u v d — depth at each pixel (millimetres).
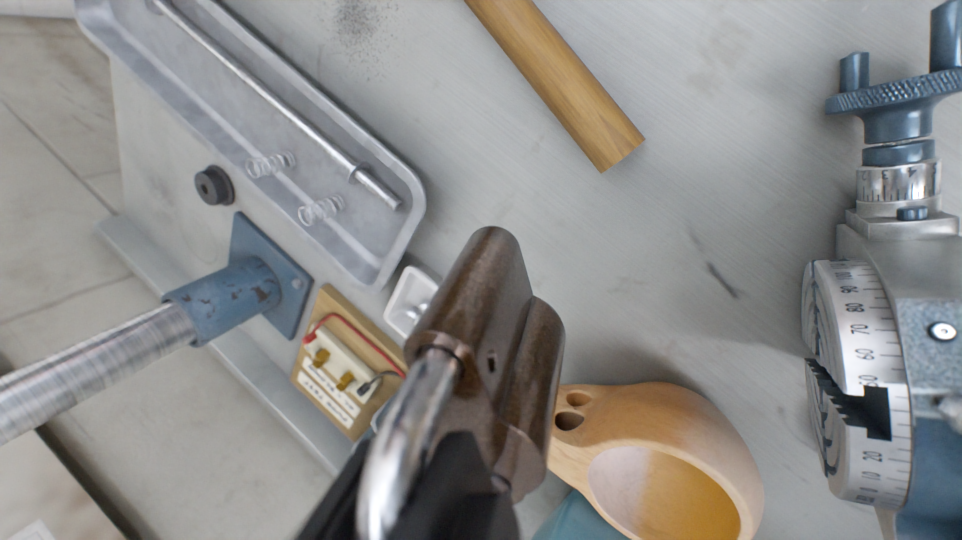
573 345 325
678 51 216
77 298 564
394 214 361
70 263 590
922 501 134
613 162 225
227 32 373
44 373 330
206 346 594
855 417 143
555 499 412
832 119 197
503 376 116
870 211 174
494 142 289
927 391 126
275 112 384
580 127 227
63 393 335
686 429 233
